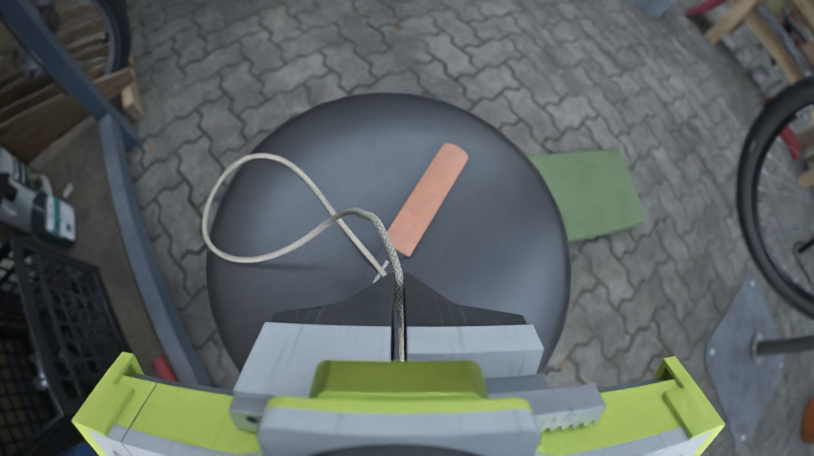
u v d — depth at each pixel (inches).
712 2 55.54
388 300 4.85
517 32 47.96
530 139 42.47
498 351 3.57
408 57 43.48
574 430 3.05
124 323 23.64
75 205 25.24
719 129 51.30
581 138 43.86
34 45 15.59
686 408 3.00
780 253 46.51
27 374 20.12
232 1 43.38
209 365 31.01
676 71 53.46
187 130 36.98
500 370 3.70
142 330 23.80
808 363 41.64
